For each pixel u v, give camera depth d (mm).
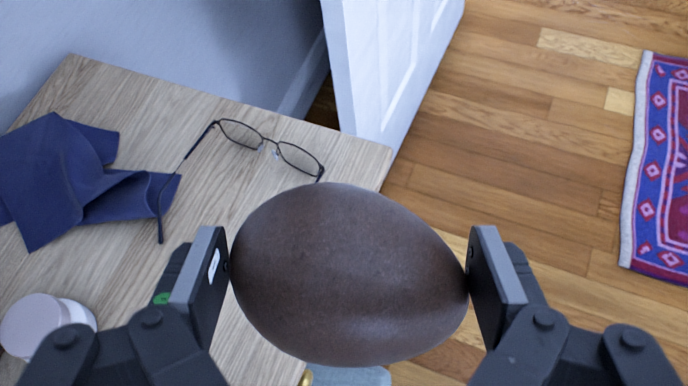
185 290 133
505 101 1440
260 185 523
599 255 1220
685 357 1104
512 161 1353
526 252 1240
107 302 481
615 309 1161
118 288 486
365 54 843
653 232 1223
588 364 116
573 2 1580
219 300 156
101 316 475
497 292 132
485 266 144
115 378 120
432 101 1462
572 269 1211
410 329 146
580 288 1190
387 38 937
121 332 126
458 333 1169
